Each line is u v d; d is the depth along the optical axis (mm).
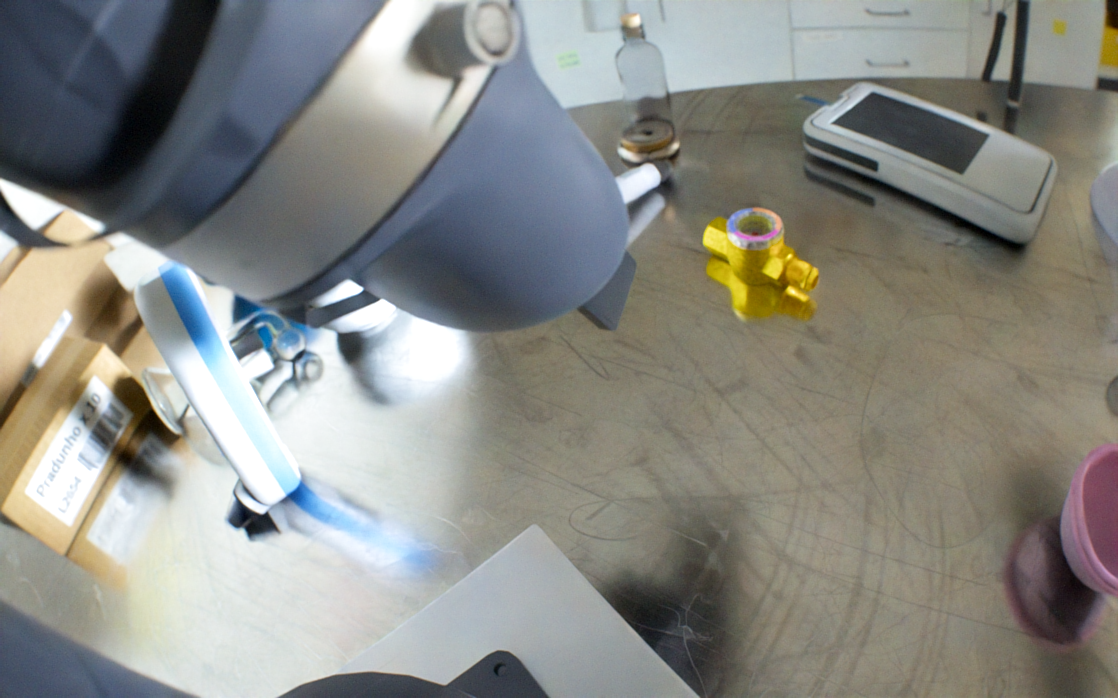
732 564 217
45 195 54
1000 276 269
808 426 248
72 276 499
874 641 177
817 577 202
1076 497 146
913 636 172
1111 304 229
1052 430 202
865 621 183
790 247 329
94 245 533
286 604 250
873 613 184
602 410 286
